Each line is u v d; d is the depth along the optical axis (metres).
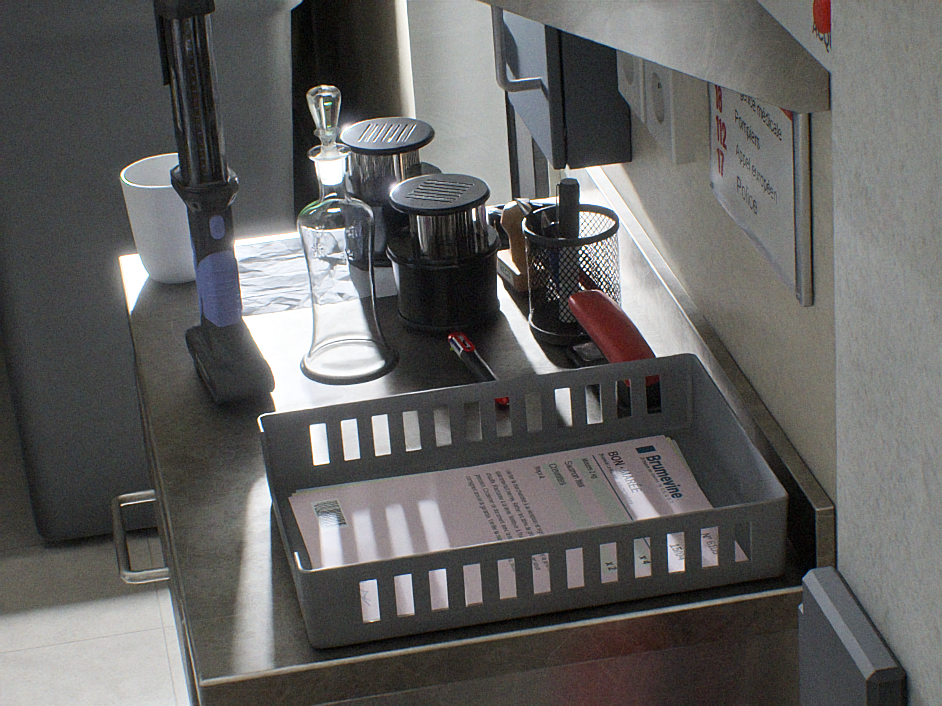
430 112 3.586
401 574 1.816
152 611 3.747
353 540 1.957
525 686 1.876
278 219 3.748
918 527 1.335
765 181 1.870
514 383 2.056
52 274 3.718
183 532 2.003
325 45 4.694
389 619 1.830
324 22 4.657
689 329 2.143
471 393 2.052
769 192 1.863
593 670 1.881
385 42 3.879
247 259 2.482
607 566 1.895
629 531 1.835
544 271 2.357
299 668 1.816
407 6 3.520
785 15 1.576
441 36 3.546
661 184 2.236
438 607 1.860
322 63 4.787
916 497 1.331
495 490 2.013
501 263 2.383
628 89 2.227
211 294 2.193
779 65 1.703
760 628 1.872
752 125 1.883
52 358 3.775
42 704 3.542
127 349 3.791
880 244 1.331
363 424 2.045
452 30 3.545
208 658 1.834
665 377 2.078
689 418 2.093
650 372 2.074
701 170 2.091
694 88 2.075
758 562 1.867
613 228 2.232
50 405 3.807
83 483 3.873
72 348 3.774
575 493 1.999
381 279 2.416
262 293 2.406
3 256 3.696
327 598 1.813
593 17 1.666
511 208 2.351
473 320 2.299
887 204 1.310
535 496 1.999
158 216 2.402
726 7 1.680
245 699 1.817
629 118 2.323
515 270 2.358
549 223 2.217
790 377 1.915
